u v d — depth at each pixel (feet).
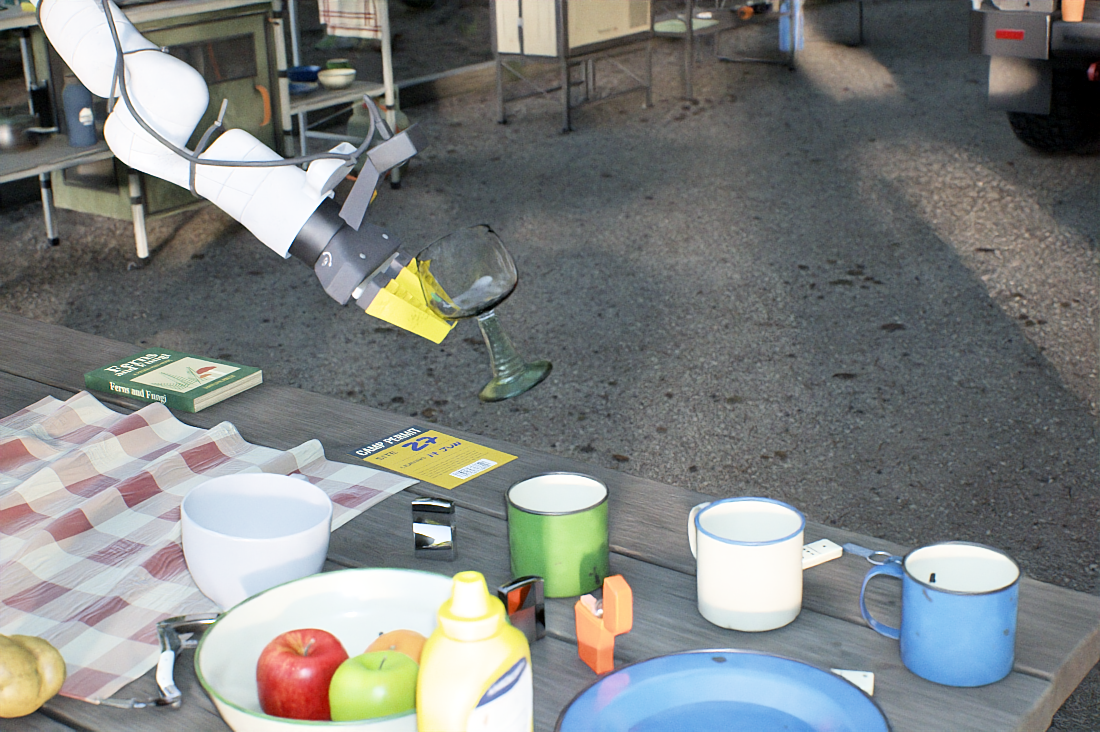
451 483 5.239
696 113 24.005
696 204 18.795
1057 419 12.116
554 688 4.021
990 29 18.021
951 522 10.503
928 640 3.951
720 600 4.249
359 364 13.868
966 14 33.117
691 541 4.518
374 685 3.645
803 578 4.533
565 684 4.038
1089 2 17.770
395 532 4.909
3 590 4.578
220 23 17.380
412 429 5.699
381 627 4.147
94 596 4.569
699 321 14.665
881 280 15.676
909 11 33.898
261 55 17.933
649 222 18.087
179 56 18.882
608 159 21.260
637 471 11.482
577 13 22.719
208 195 4.769
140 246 17.015
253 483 4.589
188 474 5.373
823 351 13.739
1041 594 4.396
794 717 3.789
